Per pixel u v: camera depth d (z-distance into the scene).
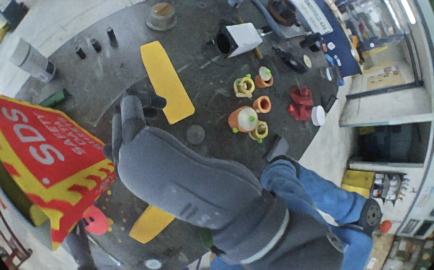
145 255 0.297
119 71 0.325
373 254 1.324
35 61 0.127
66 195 0.070
